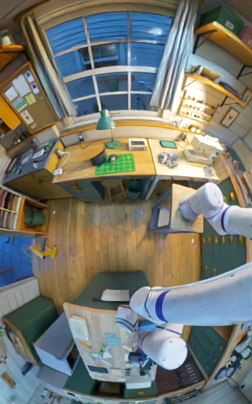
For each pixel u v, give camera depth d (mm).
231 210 310
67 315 322
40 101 331
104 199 1509
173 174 789
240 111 326
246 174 500
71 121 692
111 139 854
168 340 90
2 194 605
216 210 394
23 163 677
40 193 1193
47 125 582
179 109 597
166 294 172
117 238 1339
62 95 357
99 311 366
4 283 809
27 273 1045
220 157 737
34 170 654
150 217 1421
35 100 299
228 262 628
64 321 622
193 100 442
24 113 346
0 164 575
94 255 1256
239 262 486
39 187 1026
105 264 1218
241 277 62
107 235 1347
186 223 629
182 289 156
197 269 1139
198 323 66
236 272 73
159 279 1135
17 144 614
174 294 154
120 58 529
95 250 1279
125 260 1239
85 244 1302
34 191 1095
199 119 613
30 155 690
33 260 1149
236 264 514
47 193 1230
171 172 795
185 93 416
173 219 640
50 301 875
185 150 839
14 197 757
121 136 930
